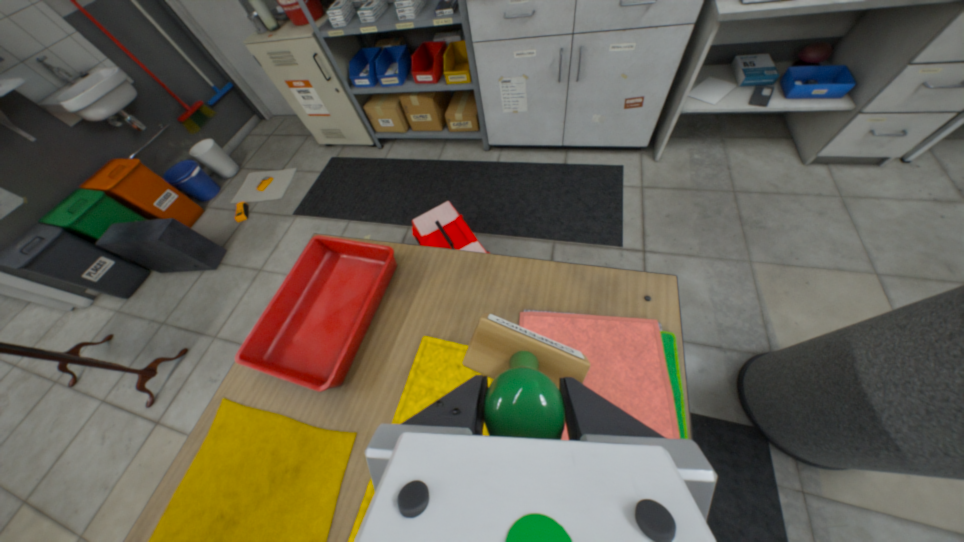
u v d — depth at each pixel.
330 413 0.468
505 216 1.755
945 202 1.354
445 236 1.354
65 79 1.739
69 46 1.783
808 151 1.566
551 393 0.102
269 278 1.834
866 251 1.305
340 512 0.399
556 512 0.053
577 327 0.460
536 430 0.096
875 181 1.466
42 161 1.748
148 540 0.420
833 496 0.941
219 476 0.448
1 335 1.990
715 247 1.435
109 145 1.993
